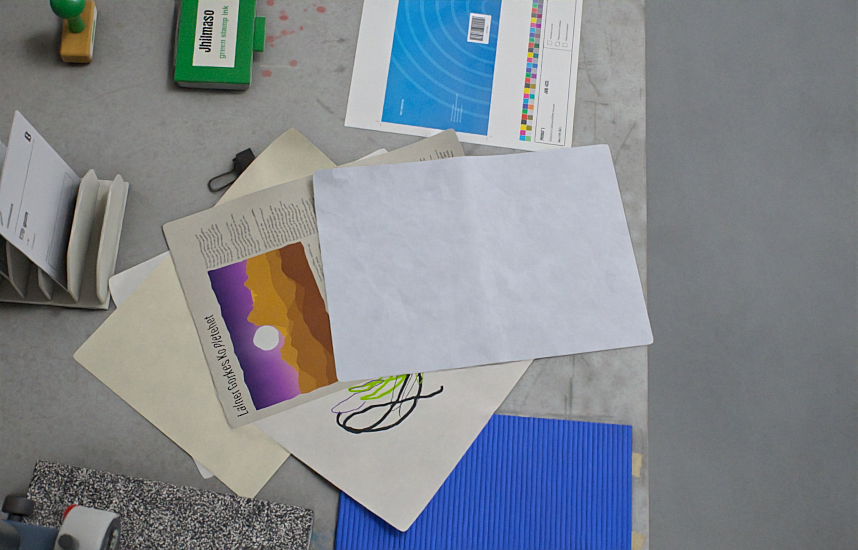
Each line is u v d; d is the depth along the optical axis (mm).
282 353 1061
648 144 2165
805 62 2252
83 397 1037
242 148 1135
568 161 1151
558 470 1037
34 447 1019
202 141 1135
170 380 1047
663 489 1935
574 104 1175
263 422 1038
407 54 1184
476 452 1038
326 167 1124
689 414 1984
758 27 2274
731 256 2095
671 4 2280
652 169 2147
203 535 960
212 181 1120
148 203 1108
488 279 1096
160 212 1105
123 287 1074
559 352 1079
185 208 1108
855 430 1993
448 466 1032
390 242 1105
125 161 1122
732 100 2211
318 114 1153
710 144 2174
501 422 1050
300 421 1039
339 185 1116
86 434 1026
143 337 1059
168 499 969
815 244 2114
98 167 1118
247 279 1084
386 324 1076
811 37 2273
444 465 1032
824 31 2280
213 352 1056
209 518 965
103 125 1134
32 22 1170
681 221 2113
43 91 1143
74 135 1128
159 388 1043
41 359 1047
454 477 1029
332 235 1104
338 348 1064
